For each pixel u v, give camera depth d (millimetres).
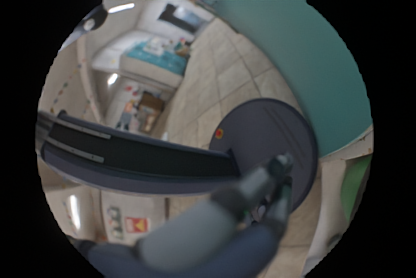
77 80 898
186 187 245
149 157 224
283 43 102
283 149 271
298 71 130
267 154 315
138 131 4930
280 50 150
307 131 211
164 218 1358
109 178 139
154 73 2067
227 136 488
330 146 90
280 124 293
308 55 54
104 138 166
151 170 209
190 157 302
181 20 3691
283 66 240
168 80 2343
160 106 3479
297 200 186
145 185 186
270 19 63
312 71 70
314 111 145
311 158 187
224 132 509
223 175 338
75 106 1196
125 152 190
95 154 135
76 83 907
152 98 3344
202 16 2208
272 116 321
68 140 87
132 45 1511
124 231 840
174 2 1413
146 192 188
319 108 107
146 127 4553
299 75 138
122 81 4777
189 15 4055
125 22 1249
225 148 481
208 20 2396
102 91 2718
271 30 99
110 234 646
